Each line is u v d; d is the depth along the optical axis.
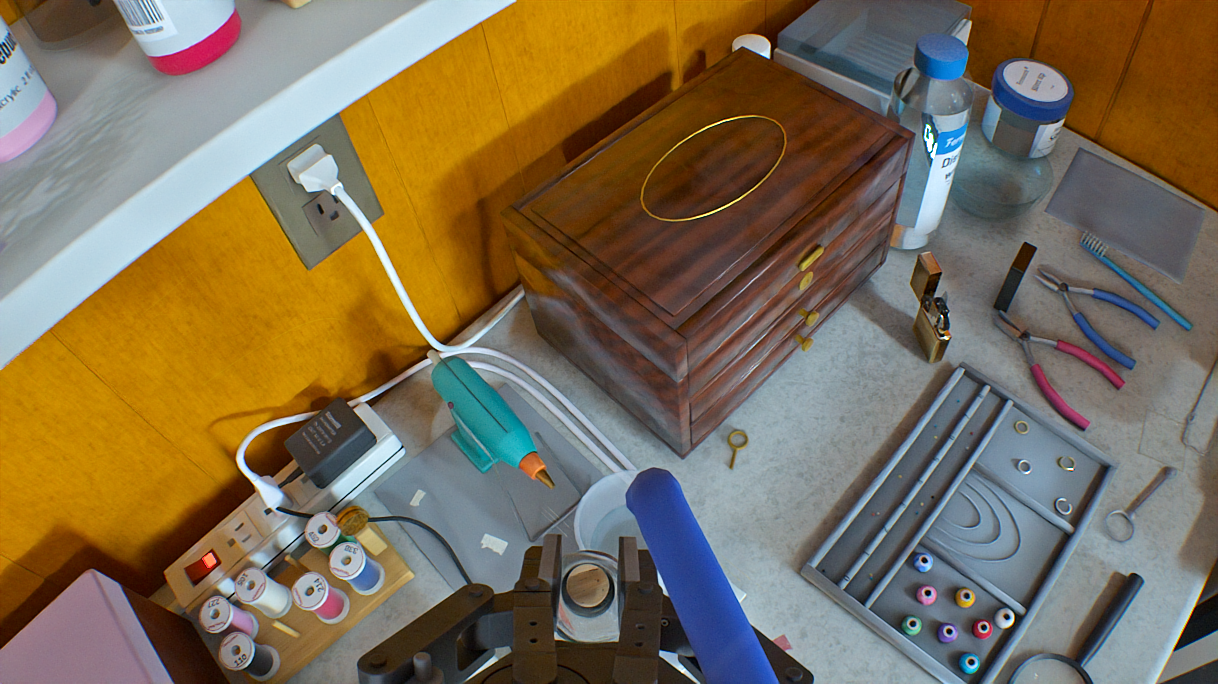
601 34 0.613
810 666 0.471
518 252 0.552
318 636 0.510
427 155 0.554
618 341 0.509
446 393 0.504
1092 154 0.704
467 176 0.596
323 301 0.557
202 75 0.227
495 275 0.689
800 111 0.552
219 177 0.211
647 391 0.527
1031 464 0.524
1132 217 0.651
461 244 0.634
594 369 0.588
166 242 0.433
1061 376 0.567
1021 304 0.613
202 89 0.221
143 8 0.204
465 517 0.565
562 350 0.622
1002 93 0.675
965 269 0.643
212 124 0.208
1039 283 0.623
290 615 0.521
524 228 0.518
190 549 0.540
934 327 0.570
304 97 0.218
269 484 0.534
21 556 0.455
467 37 0.518
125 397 0.466
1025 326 0.600
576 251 0.500
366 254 0.564
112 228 0.193
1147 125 0.670
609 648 0.217
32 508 0.446
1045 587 0.463
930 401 0.573
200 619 0.484
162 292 0.449
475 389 0.496
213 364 0.509
